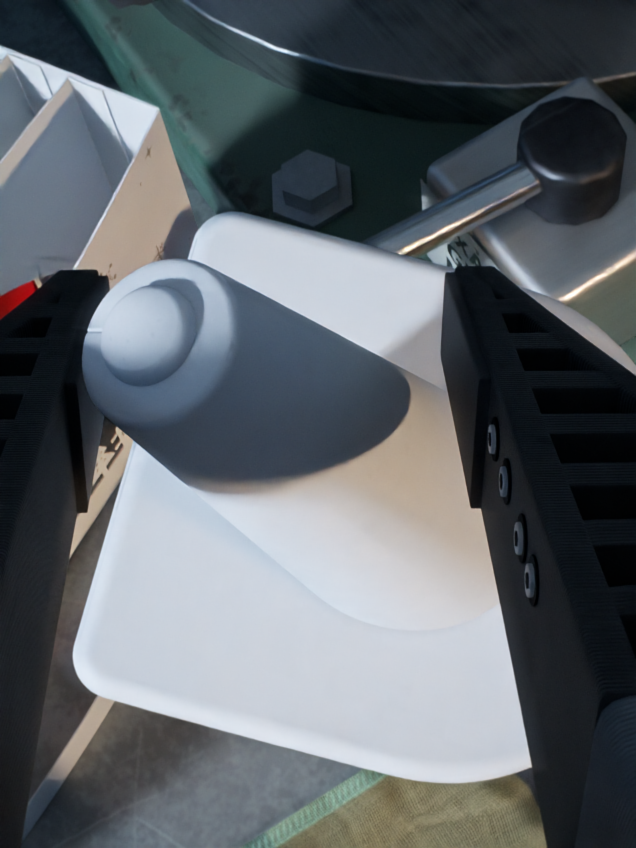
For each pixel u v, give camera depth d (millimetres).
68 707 321
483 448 119
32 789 314
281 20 343
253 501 125
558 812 88
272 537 133
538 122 272
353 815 303
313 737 156
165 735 316
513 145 289
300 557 138
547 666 92
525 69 328
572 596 85
